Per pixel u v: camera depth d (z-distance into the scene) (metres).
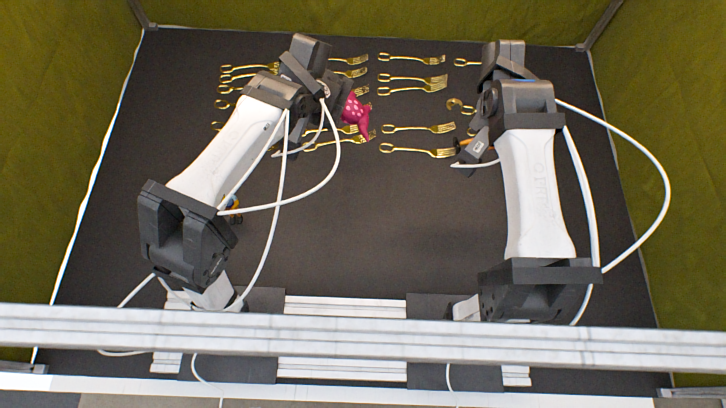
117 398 1.627
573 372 0.895
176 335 0.209
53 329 0.209
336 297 0.907
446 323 0.216
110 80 1.111
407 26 1.244
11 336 0.206
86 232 0.992
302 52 0.612
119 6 1.132
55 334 0.207
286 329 0.215
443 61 1.248
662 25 0.975
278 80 0.585
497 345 0.216
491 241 1.014
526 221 0.471
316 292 0.949
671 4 0.949
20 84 0.813
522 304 0.487
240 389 0.864
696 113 0.861
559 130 0.518
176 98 1.162
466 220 1.035
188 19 1.246
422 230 1.020
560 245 0.461
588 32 1.244
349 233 1.011
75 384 0.858
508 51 0.571
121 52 1.150
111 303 0.925
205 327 0.215
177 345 0.207
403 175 1.082
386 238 1.009
